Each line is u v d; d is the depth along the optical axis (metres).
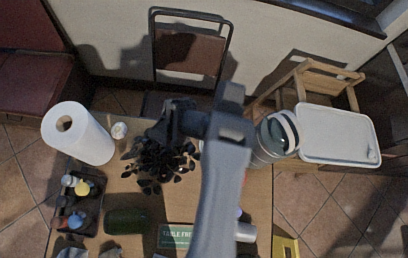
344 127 0.813
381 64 0.865
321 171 1.488
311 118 0.803
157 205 0.594
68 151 0.428
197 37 0.782
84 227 0.532
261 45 0.998
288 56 1.045
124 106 1.469
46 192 1.159
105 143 0.551
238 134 0.274
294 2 0.727
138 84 1.441
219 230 0.202
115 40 1.042
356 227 1.350
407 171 1.254
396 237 1.353
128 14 0.871
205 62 0.886
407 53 0.729
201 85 1.426
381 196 1.477
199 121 0.371
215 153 0.251
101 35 1.006
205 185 0.233
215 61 0.880
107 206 0.570
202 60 0.877
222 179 0.234
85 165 0.605
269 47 1.003
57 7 0.825
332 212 1.372
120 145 0.647
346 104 1.101
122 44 1.072
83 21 0.911
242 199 0.636
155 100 1.006
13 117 1.026
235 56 1.104
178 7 0.826
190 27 0.933
